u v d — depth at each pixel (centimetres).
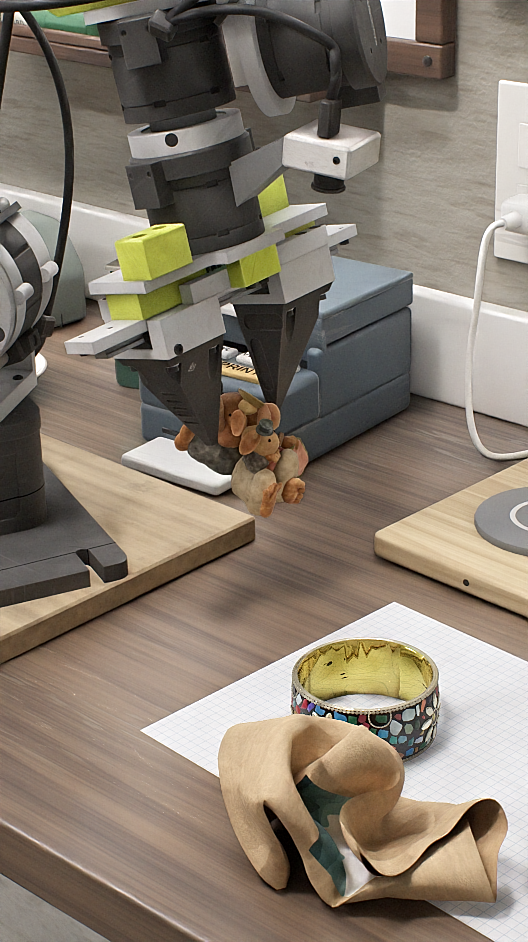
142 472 112.6
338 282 115.6
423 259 121.6
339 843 75.8
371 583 98.8
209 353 90.1
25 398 100.8
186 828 78.4
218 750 83.8
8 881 86.1
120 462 114.8
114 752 84.1
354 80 85.1
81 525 100.6
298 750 75.5
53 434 119.3
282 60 84.8
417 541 99.4
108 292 87.7
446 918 72.4
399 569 100.2
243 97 128.1
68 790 81.3
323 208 95.1
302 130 86.2
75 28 128.2
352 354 113.9
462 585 96.8
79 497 106.4
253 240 89.6
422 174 119.3
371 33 85.6
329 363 112.1
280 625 94.8
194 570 100.8
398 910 72.9
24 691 89.3
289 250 93.1
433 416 120.4
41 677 90.5
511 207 111.3
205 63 86.9
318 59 84.4
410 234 121.7
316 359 111.2
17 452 98.2
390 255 123.5
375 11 86.9
